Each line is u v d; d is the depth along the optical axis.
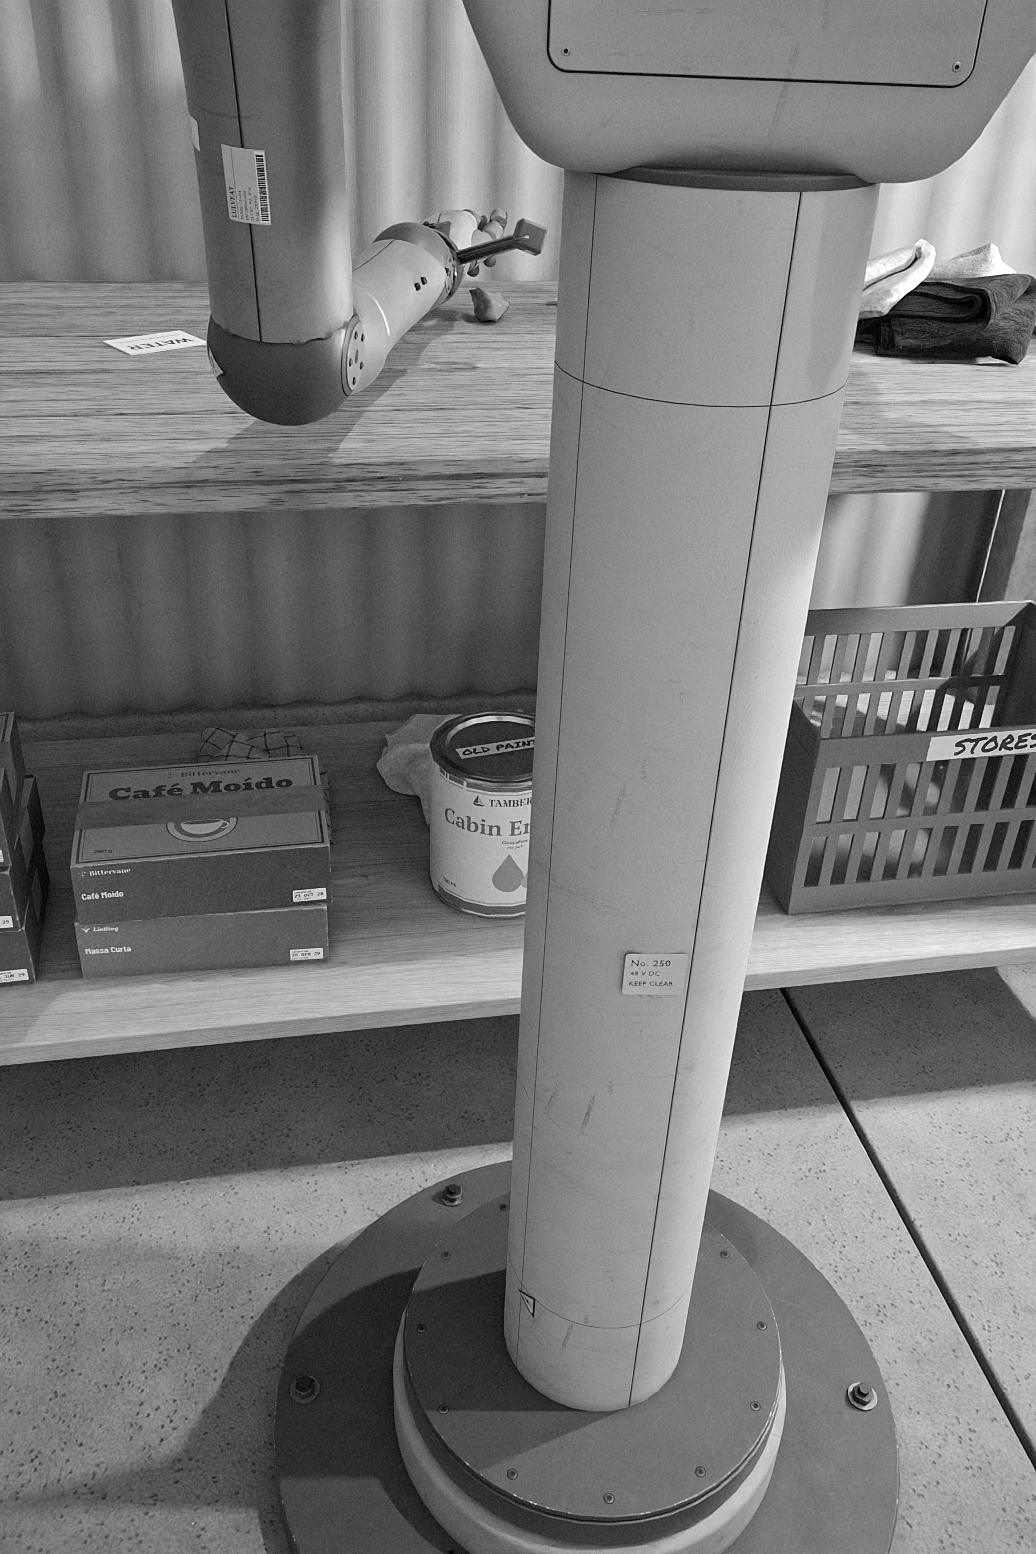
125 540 1.592
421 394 1.085
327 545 1.638
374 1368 1.151
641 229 0.576
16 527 1.558
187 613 1.662
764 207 0.559
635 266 0.585
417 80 1.394
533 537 1.698
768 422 0.613
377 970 1.304
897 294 1.251
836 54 0.537
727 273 0.573
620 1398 1.019
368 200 1.439
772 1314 1.105
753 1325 1.095
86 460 0.914
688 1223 0.940
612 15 0.527
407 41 1.374
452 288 1.109
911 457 1.022
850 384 1.163
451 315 1.332
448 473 0.959
